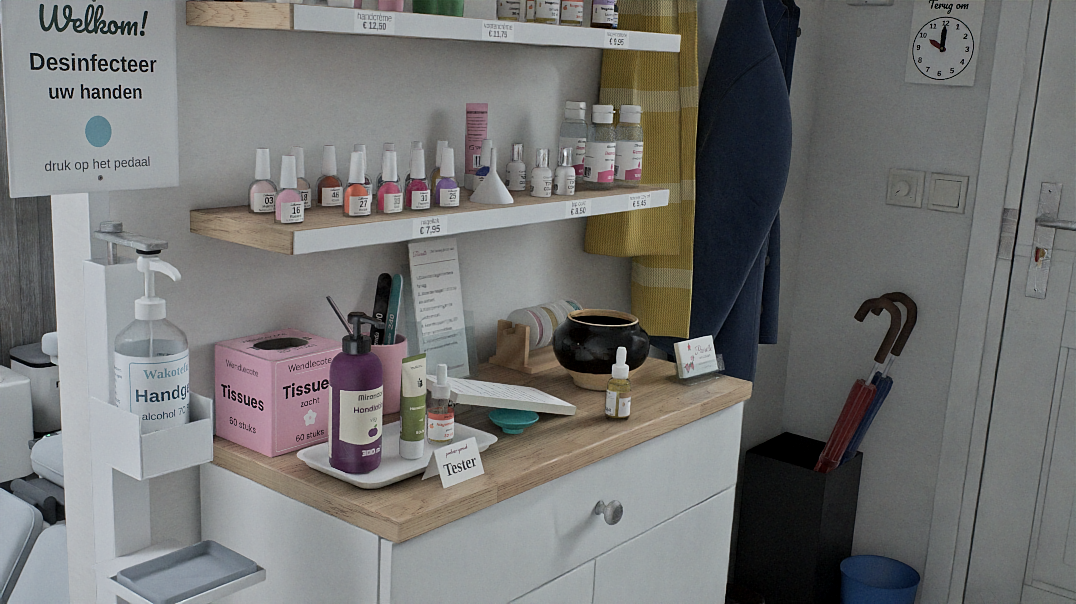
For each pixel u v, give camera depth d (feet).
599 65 6.428
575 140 5.989
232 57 4.529
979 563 8.326
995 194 7.827
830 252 8.707
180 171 4.437
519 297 6.237
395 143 5.305
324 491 4.207
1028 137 7.681
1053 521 7.980
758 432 8.882
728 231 6.981
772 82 6.869
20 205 12.352
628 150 5.914
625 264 6.997
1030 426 7.955
